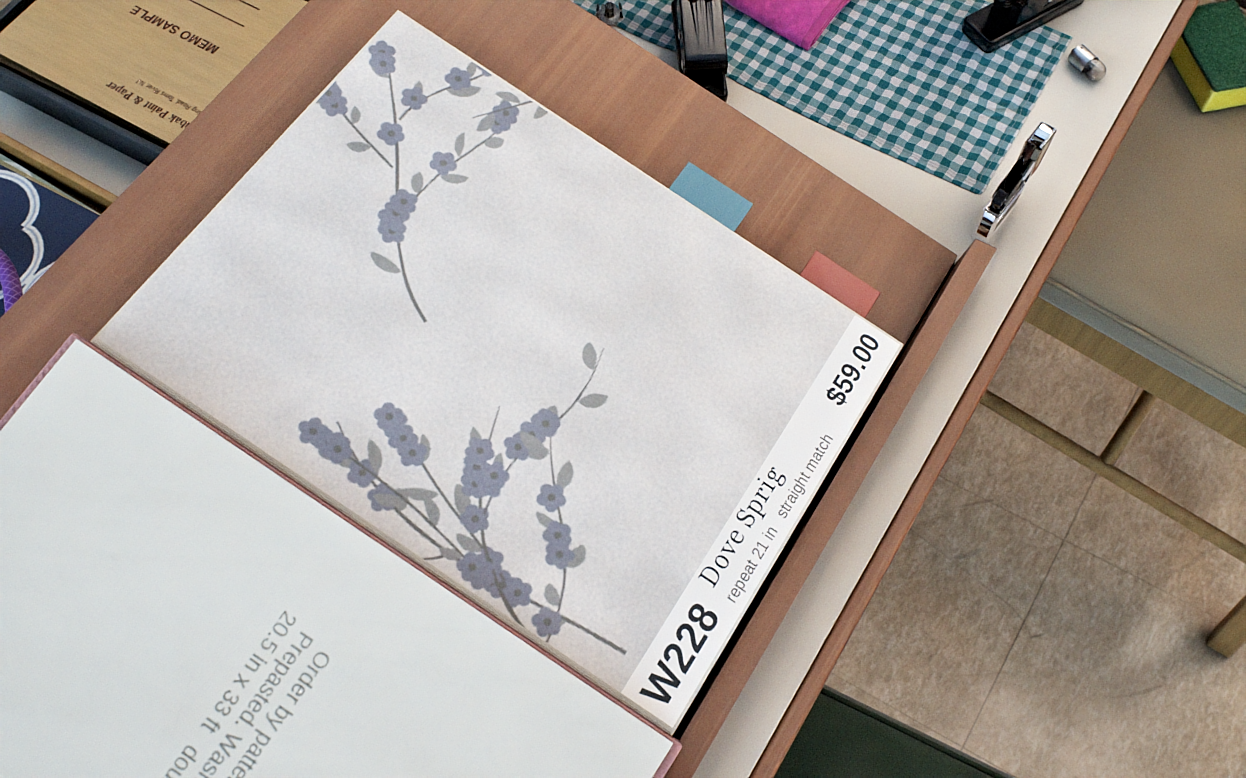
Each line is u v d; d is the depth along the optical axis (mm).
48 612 665
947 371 866
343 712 669
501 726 676
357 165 783
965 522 1630
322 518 689
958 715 1516
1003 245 913
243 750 660
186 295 733
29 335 750
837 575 800
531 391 754
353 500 712
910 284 879
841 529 814
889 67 990
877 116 967
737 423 773
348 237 765
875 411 811
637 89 890
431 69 816
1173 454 1670
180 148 809
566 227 796
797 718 758
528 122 816
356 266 760
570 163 812
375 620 681
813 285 816
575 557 725
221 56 969
